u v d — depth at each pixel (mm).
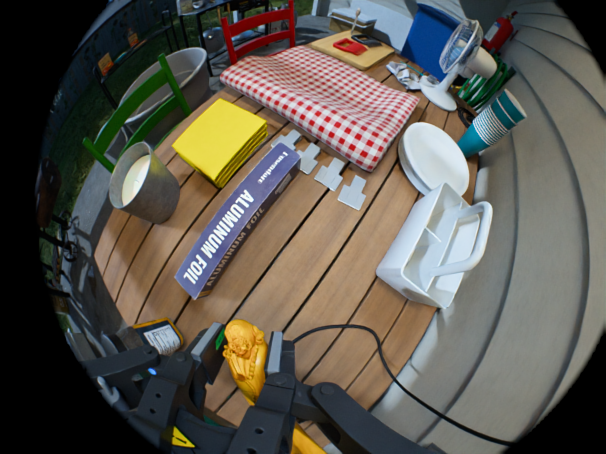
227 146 326
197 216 316
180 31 1825
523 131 348
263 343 85
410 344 305
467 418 85
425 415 152
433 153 440
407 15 1739
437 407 153
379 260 356
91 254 575
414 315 329
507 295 208
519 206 286
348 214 375
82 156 706
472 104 717
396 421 179
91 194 715
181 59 601
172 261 272
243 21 455
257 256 316
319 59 523
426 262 298
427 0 1337
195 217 313
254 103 427
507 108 286
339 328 299
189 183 330
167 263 268
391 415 202
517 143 367
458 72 473
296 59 506
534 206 238
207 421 139
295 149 397
